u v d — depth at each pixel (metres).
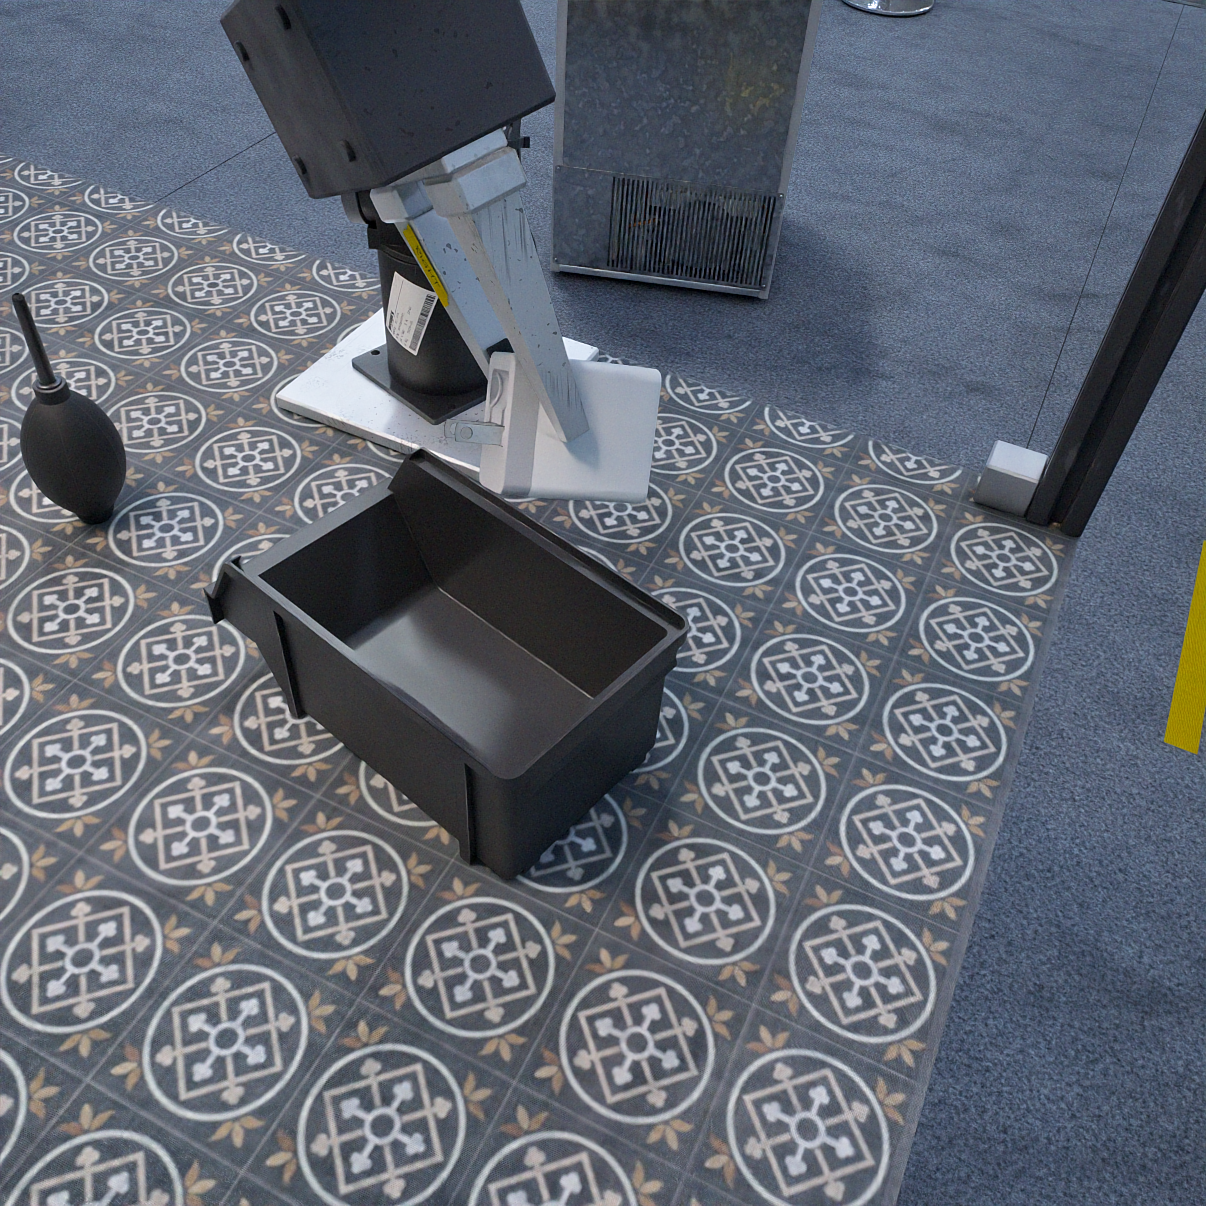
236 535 0.572
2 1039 0.392
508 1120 0.383
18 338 0.678
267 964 0.416
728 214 2.332
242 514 0.583
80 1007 0.401
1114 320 0.526
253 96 3.018
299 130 0.346
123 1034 0.395
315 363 0.662
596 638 0.478
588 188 2.309
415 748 0.429
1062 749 1.644
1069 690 1.725
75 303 0.707
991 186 2.913
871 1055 0.406
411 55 0.306
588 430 0.381
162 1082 0.385
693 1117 0.387
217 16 3.388
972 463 2.102
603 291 2.445
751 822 0.471
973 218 2.784
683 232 2.348
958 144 3.079
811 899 0.448
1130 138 3.173
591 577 0.458
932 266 2.607
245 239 0.774
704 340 2.336
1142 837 1.547
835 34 3.601
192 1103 0.381
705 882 0.450
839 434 0.661
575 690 0.509
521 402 0.376
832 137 3.063
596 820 0.467
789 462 0.640
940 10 3.813
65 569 0.548
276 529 0.577
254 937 0.423
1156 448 2.169
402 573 0.535
